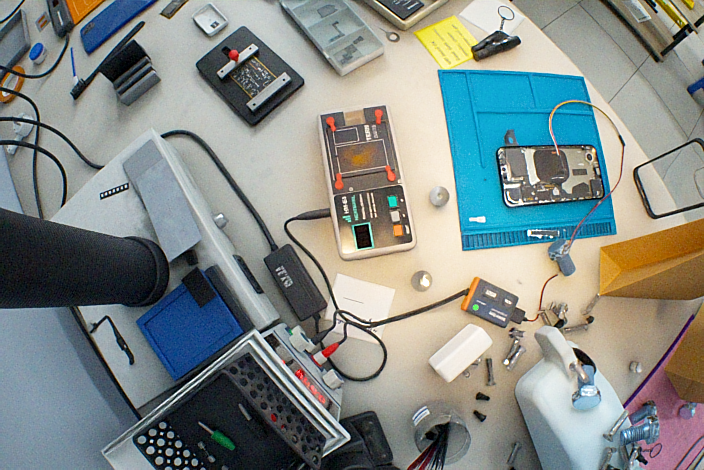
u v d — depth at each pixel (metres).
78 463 0.289
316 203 0.486
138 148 0.413
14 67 0.525
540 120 0.496
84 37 0.525
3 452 0.200
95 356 0.461
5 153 0.509
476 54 0.497
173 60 0.519
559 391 0.356
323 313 0.468
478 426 0.445
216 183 0.491
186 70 0.516
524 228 0.475
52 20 0.547
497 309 0.452
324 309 0.469
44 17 0.550
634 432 0.279
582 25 1.375
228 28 0.524
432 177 0.489
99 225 0.402
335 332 0.465
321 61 0.513
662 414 0.429
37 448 0.249
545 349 0.398
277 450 0.289
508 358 0.445
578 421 0.322
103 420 0.386
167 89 0.512
